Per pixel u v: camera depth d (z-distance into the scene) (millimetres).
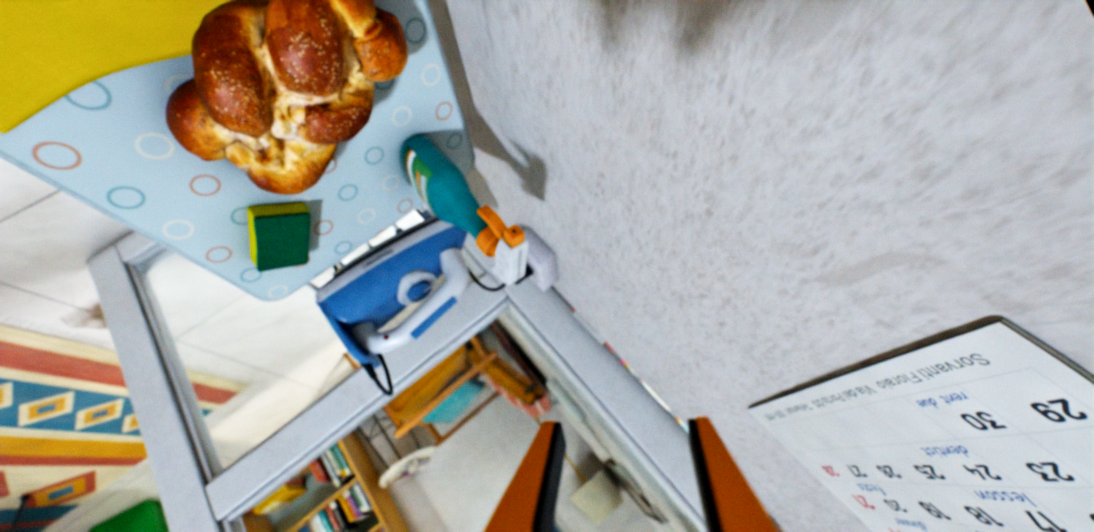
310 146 390
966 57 157
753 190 274
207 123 331
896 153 194
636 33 272
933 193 192
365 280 601
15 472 1529
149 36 308
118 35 299
